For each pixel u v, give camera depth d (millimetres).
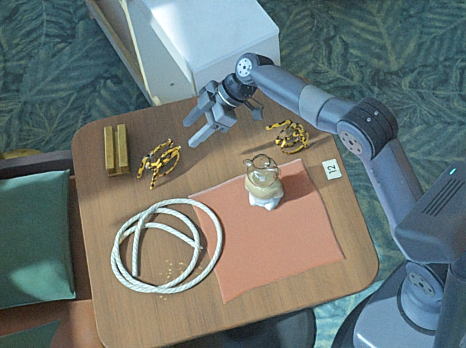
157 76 2962
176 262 1991
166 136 2207
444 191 1401
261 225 2039
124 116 2252
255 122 2221
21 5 3548
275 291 1937
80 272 2313
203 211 2068
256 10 2362
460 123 3093
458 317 1578
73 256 2342
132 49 3263
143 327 1899
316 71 3267
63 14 3506
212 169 2140
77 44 3404
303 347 2604
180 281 1956
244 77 1957
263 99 2265
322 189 2091
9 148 3116
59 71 3325
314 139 2181
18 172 2456
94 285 1965
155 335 1887
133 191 2112
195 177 2128
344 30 3386
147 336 1886
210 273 1970
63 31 3450
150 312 1920
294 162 2141
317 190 2089
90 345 2189
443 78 3220
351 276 1950
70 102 3231
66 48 3394
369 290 2723
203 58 2267
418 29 3371
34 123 3179
